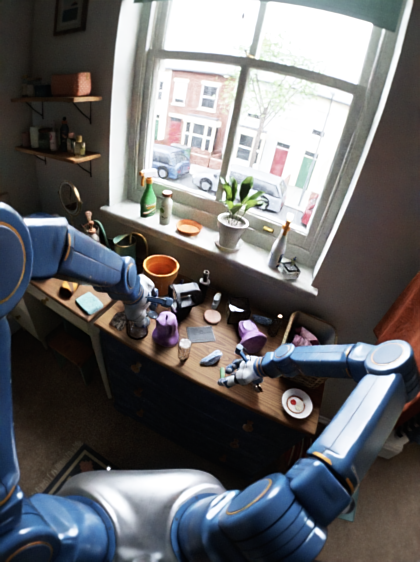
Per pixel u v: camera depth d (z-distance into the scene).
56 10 0.751
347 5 0.494
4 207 0.166
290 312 1.116
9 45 0.812
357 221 0.809
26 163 1.274
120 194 1.282
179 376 0.882
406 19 0.439
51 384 1.412
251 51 0.812
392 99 0.571
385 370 0.380
